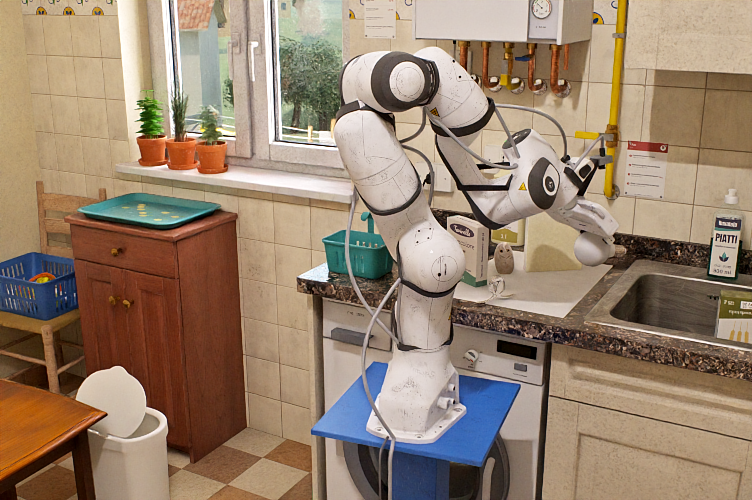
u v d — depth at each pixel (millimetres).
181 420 2949
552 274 2164
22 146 3373
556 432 1950
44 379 3631
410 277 1583
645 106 2230
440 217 2593
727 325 1867
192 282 2860
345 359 2229
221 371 3069
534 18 2082
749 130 2120
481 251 2050
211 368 3016
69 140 3331
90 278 2992
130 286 2899
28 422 2362
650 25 1858
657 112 2219
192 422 2966
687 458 1813
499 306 1953
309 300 2207
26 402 2477
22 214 3420
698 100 2161
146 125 3104
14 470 2139
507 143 1755
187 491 2842
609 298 1993
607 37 2232
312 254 2891
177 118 3033
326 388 2287
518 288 2066
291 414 3129
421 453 1587
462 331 2037
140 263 2846
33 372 3574
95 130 3245
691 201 2235
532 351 1955
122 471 2552
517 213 1725
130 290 2904
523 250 2363
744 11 1761
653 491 1871
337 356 2240
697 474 1813
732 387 1725
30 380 3566
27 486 2866
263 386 3161
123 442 2507
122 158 3213
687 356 1714
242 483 2889
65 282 3327
